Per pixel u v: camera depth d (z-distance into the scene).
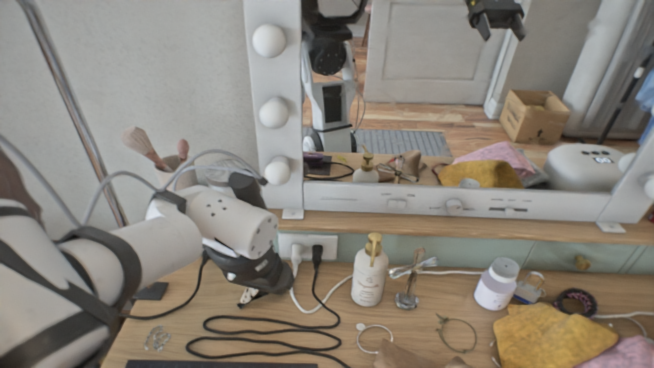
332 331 0.677
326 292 0.745
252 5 0.535
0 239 0.253
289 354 0.638
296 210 0.767
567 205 0.738
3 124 0.792
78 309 0.258
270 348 0.649
